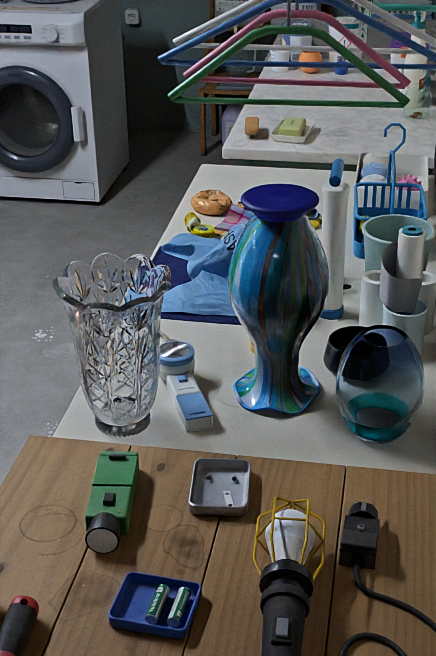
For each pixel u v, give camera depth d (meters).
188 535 1.230
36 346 3.404
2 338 3.455
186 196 2.310
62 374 3.246
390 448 1.460
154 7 5.029
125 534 1.230
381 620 1.104
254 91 2.920
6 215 4.388
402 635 1.085
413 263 1.598
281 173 2.427
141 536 1.230
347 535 1.175
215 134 5.251
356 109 2.756
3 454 2.878
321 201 2.271
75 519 1.259
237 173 2.432
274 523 1.156
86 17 4.048
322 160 2.476
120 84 4.604
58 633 1.096
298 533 1.142
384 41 3.874
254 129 2.531
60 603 1.135
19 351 3.377
